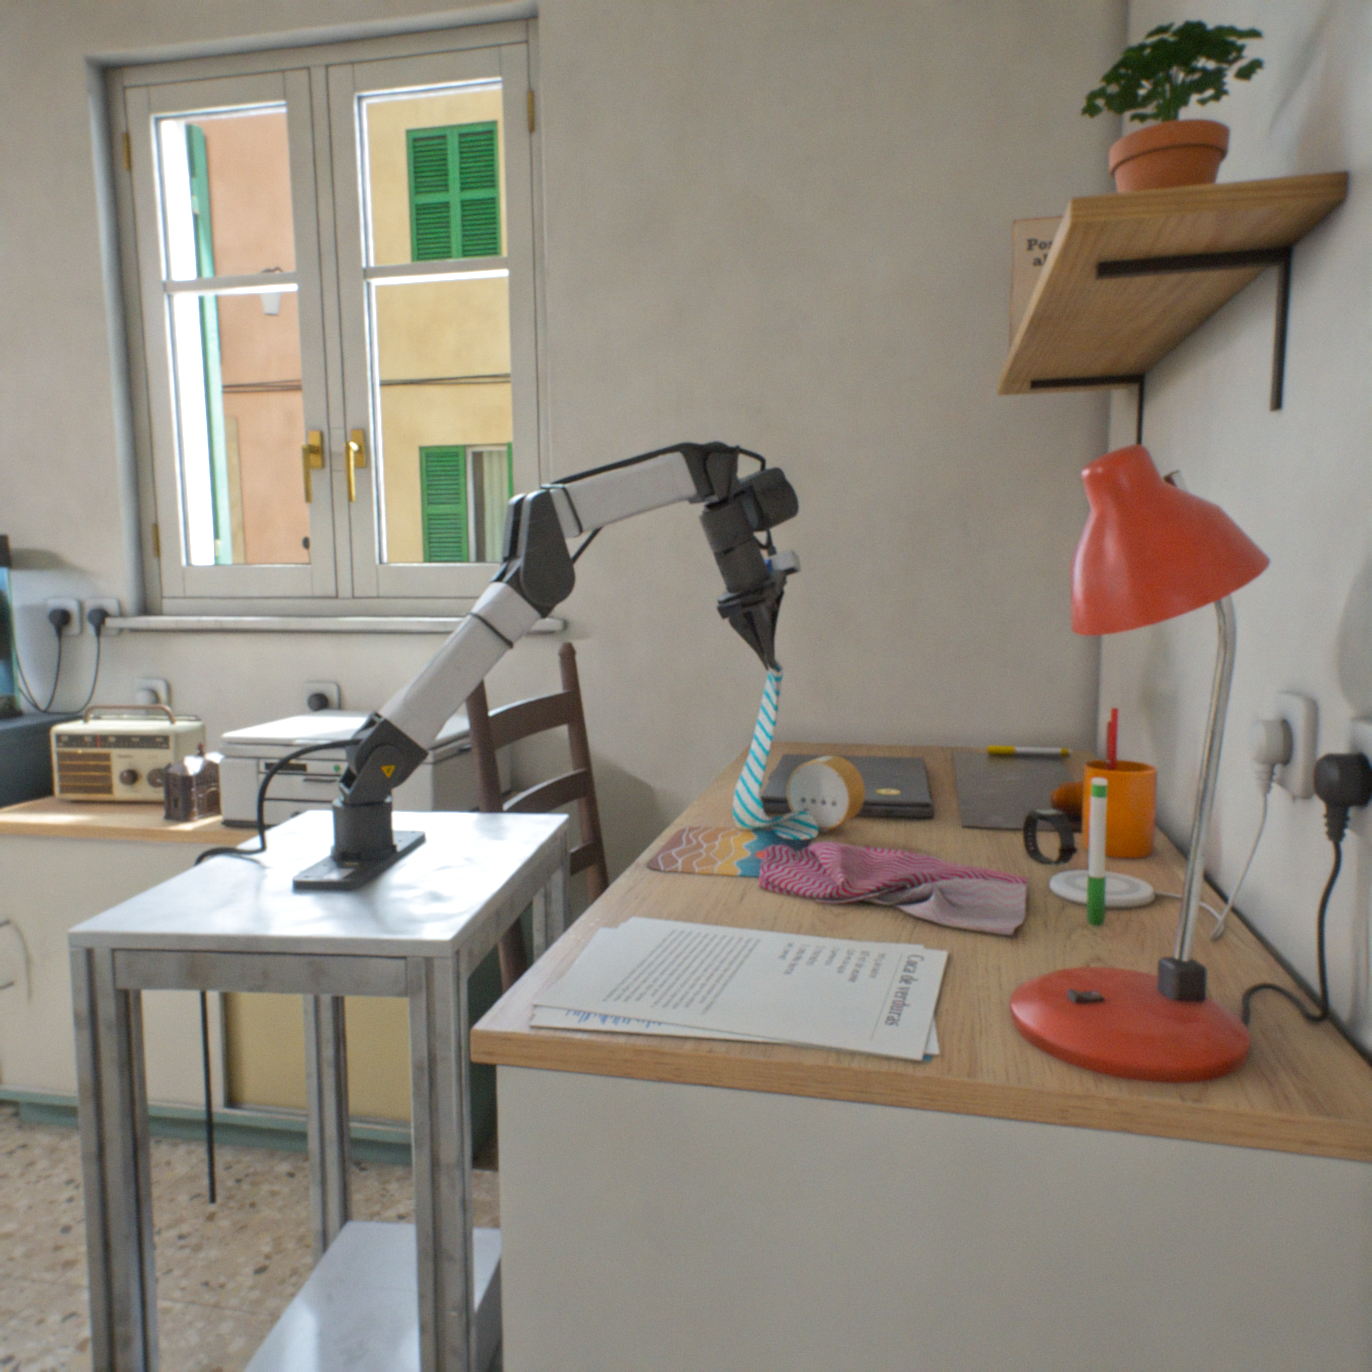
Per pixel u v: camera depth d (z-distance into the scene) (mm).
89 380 2313
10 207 2310
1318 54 894
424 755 1123
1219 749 749
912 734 1996
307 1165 1929
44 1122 2096
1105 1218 689
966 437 1917
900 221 1904
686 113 1968
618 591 2096
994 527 1923
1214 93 998
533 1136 777
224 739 1888
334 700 2252
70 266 2293
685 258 1997
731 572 1283
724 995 826
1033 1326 708
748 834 1321
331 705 2255
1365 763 733
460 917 954
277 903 1001
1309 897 869
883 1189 721
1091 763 1263
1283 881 930
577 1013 798
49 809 2066
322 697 2241
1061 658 1921
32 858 1988
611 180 2013
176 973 931
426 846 1198
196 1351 1486
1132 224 869
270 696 2298
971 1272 713
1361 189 795
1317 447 867
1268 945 968
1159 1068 690
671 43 1961
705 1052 738
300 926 936
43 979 2012
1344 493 810
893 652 1988
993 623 1941
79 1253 1701
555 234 2048
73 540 2366
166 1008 1957
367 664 2238
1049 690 1932
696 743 2094
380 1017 1883
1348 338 810
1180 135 931
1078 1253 696
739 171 1958
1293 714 878
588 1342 784
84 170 2260
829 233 1933
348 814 1102
